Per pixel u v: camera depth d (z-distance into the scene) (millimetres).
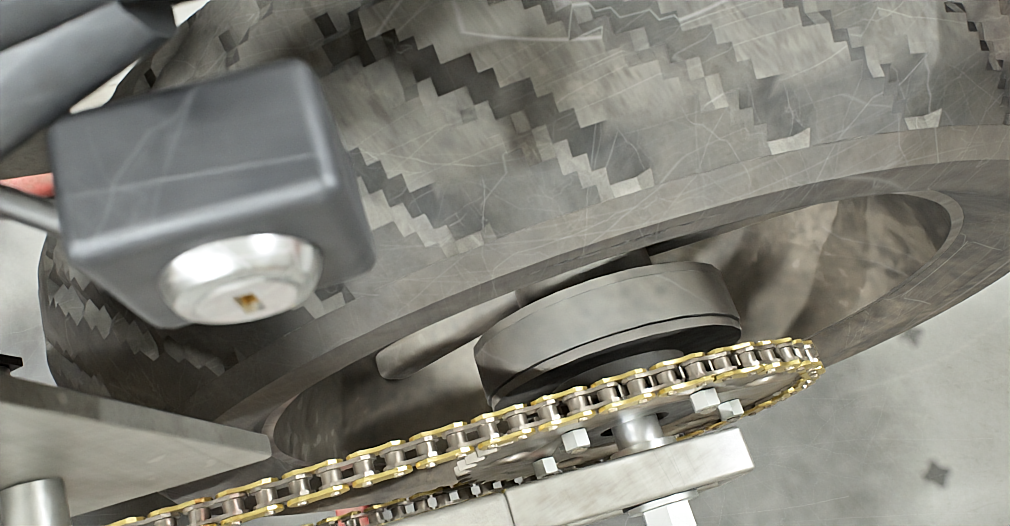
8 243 990
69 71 139
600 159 322
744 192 333
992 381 926
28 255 985
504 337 541
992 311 951
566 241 330
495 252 330
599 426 544
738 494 890
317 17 332
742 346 484
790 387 597
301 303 347
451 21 316
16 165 575
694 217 339
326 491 448
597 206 325
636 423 562
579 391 465
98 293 393
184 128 147
